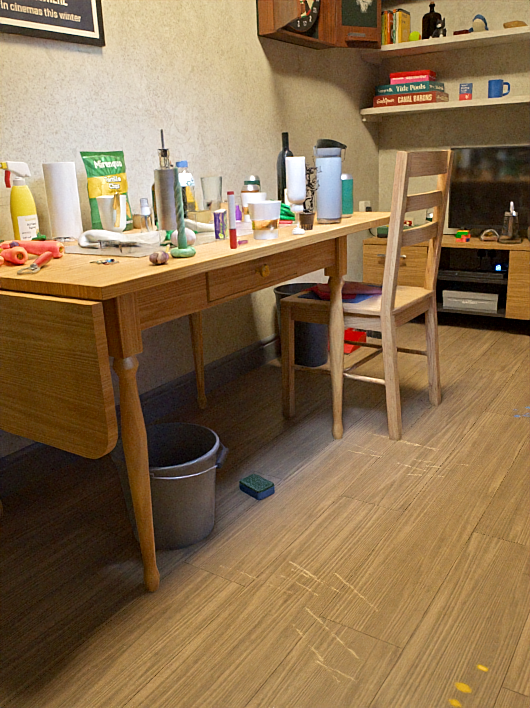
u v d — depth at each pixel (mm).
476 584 1414
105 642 1292
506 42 3237
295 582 1454
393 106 3432
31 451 1957
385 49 3369
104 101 2032
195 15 2332
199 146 2451
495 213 3334
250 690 1157
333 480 1907
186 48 2316
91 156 1898
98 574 1513
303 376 2829
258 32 2653
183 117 2353
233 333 2806
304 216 1802
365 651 1237
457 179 3387
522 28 2980
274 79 2812
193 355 2452
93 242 1678
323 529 1657
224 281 1510
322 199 1934
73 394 1202
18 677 1208
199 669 1212
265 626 1319
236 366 2831
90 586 1470
